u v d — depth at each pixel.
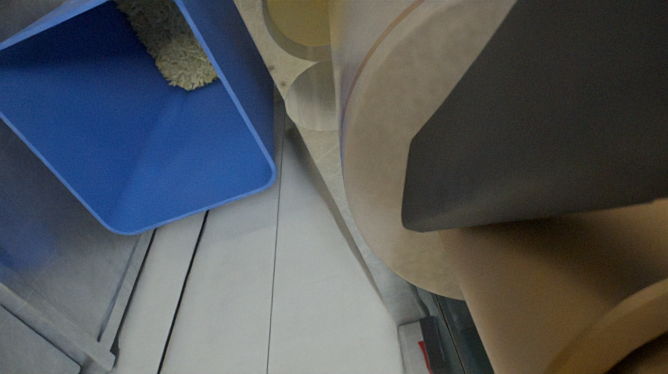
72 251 0.848
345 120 0.072
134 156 0.994
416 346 0.640
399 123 0.066
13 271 0.722
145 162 1.014
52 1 1.015
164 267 1.013
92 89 0.927
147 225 0.867
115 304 0.898
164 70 1.197
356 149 0.069
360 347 0.691
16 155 0.796
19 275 0.730
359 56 0.076
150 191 0.951
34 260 0.765
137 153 1.007
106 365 0.816
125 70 1.054
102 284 0.893
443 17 0.060
